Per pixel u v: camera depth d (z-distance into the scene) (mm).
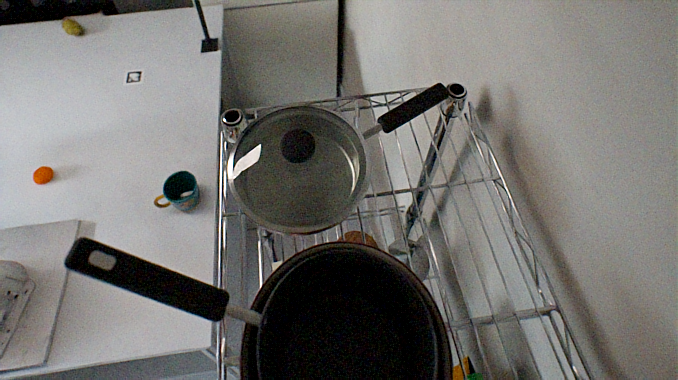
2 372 942
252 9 1839
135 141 1317
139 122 1363
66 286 1051
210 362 1475
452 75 768
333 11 1907
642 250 373
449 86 630
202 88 1447
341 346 422
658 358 372
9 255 1086
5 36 1629
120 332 985
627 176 381
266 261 1911
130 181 1231
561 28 449
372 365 412
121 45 1586
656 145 346
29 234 1120
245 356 357
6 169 1262
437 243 962
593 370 460
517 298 611
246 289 1626
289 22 1921
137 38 1608
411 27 984
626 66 368
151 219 1157
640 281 380
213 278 1060
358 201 477
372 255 389
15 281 1005
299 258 408
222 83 2159
